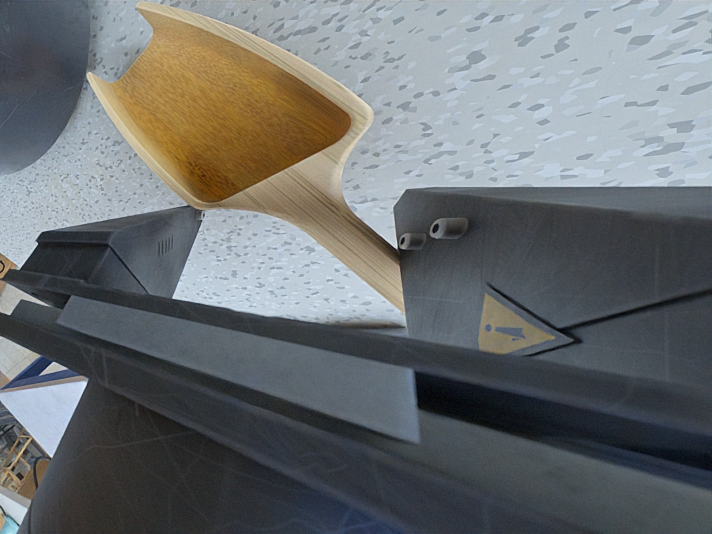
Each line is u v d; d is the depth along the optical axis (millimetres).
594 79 68
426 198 67
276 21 96
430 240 62
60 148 177
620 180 72
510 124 78
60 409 399
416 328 61
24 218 233
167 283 95
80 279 52
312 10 90
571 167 75
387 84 88
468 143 83
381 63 86
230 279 148
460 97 81
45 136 153
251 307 148
